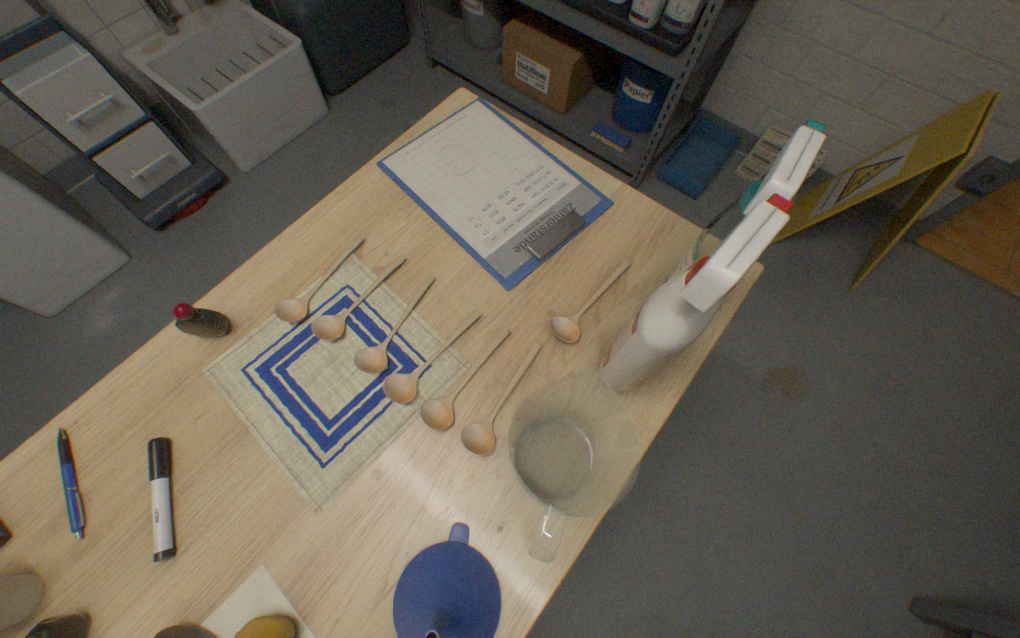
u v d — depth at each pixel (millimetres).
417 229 635
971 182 1343
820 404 1381
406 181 666
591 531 472
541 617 1145
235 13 1689
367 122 1881
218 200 1705
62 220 1343
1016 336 1480
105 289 1542
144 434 513
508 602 445
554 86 1684
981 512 1254
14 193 1212
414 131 715
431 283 592
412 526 474
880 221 1650
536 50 1614
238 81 1523
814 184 1711
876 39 1281
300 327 568
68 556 461
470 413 525
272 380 539
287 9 1614
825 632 1134
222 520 476
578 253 619
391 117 1894
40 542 466
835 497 1269
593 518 478
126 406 527
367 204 653
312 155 1802
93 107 1268
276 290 592
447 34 1972
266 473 496
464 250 620
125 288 1544
